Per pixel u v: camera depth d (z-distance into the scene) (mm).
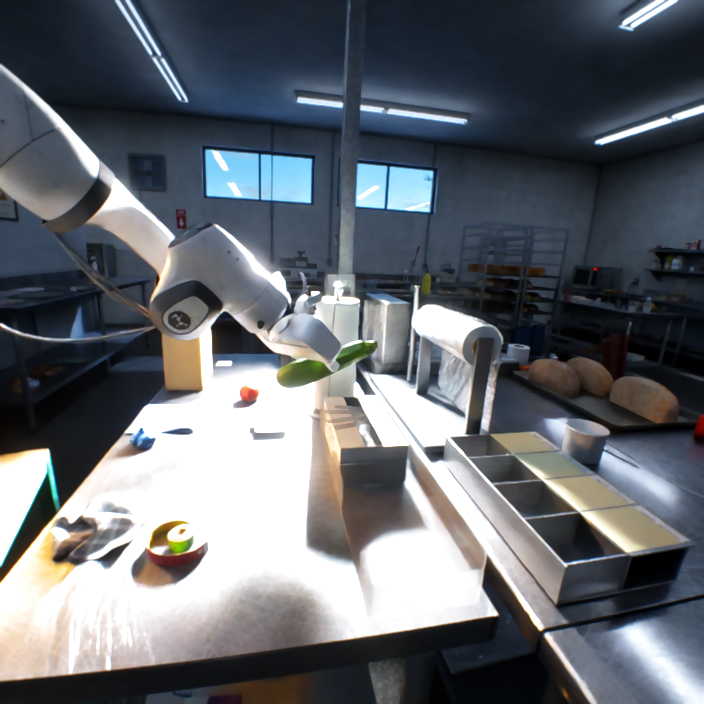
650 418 1015
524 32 3165
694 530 585
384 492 657
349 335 914
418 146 6387
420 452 801
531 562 490
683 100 4166
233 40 3532
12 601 411
